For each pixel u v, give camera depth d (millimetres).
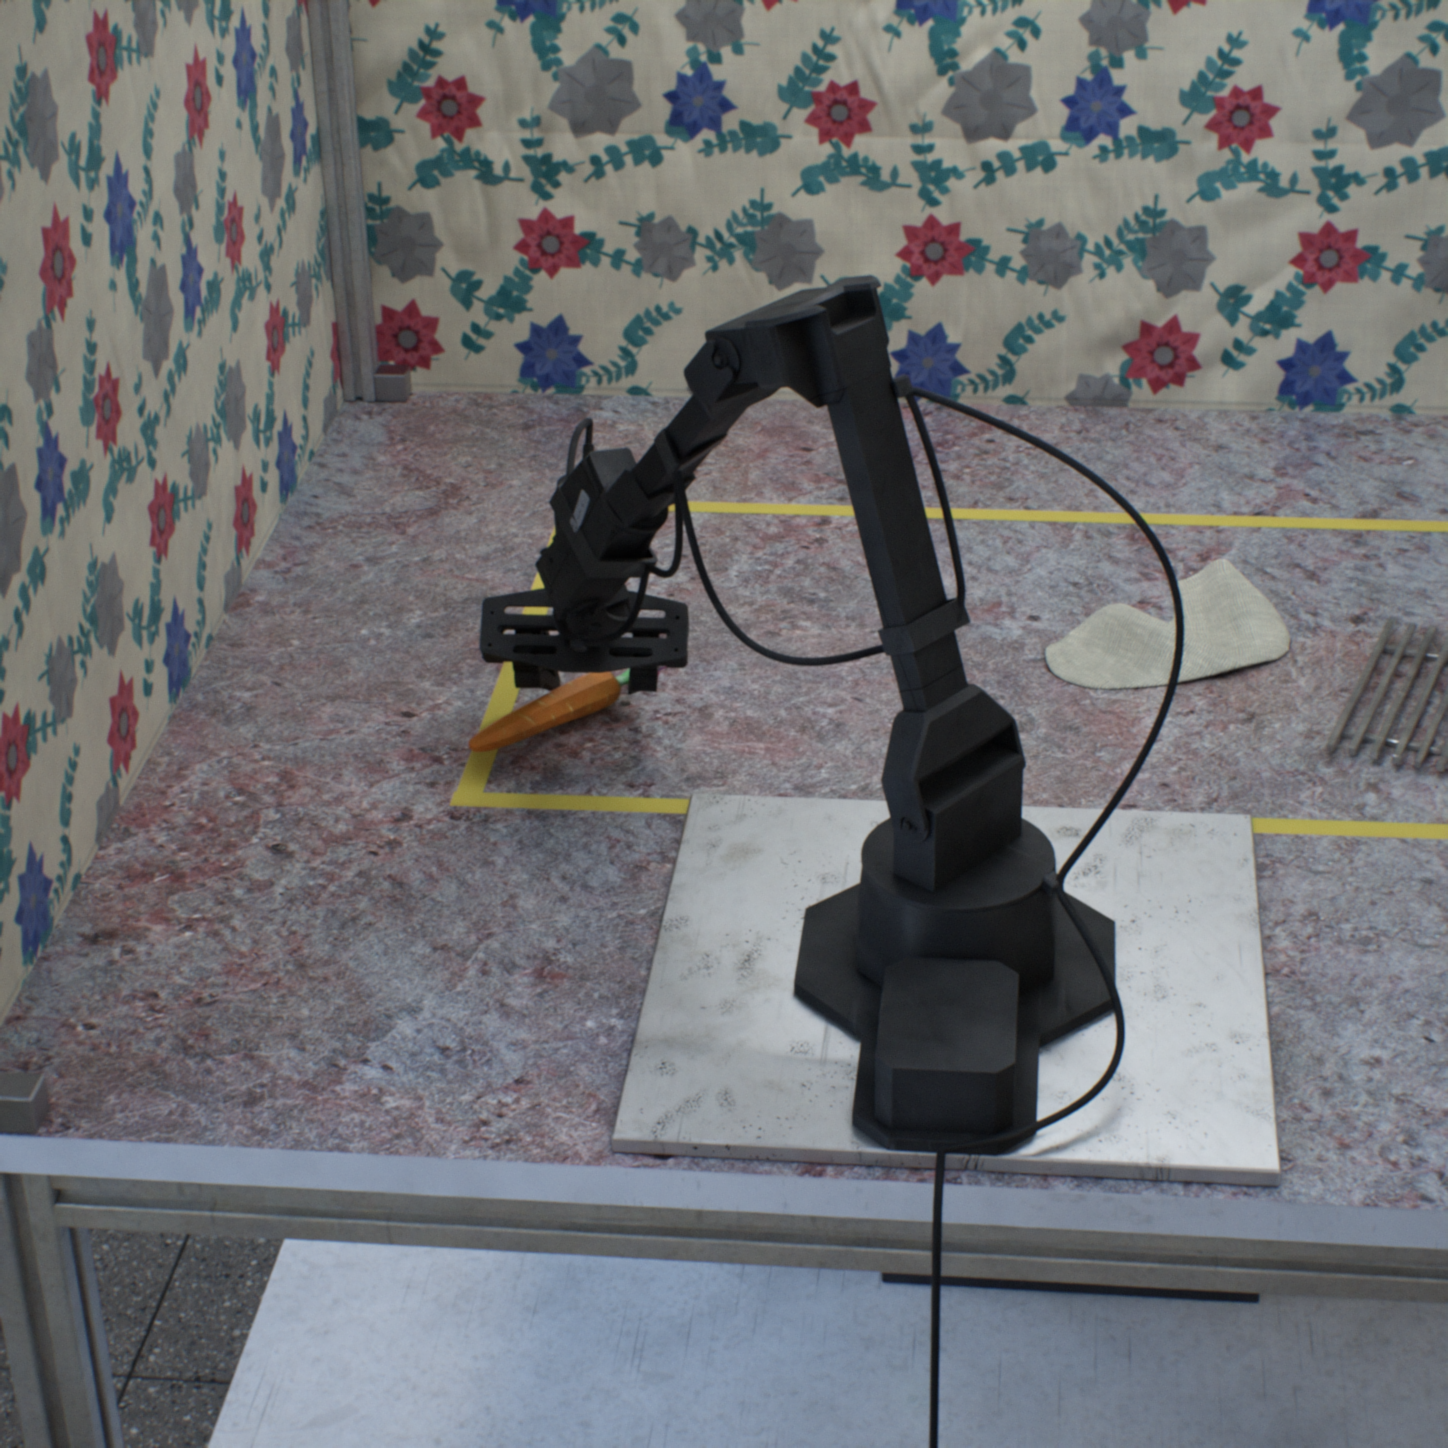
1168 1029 1838
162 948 1965
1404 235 2586
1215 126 2557
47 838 1969
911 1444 2357
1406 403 2663
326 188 2645
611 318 2708
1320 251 2601
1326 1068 1821
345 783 2146
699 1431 2375
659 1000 1878
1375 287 2612
